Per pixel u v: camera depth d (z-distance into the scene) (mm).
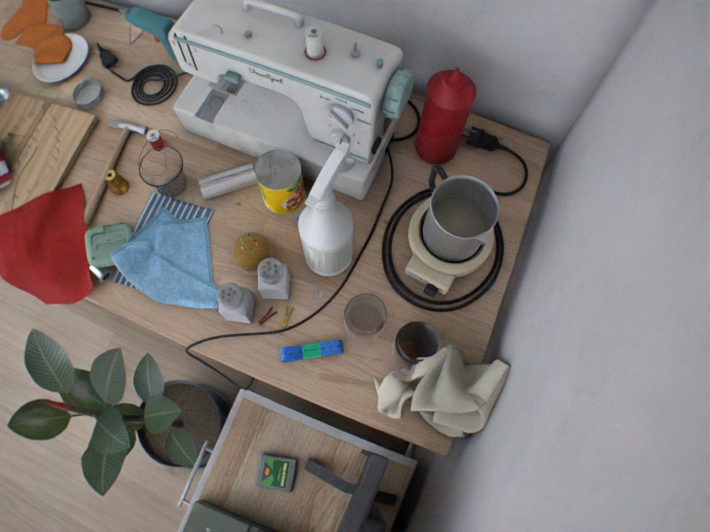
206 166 1021
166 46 1060
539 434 533
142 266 947
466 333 925
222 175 974
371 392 893
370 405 887
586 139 826
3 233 955
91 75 1092
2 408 1580
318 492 1082
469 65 960
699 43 450
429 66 1006
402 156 1029
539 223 978
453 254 889
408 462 1102
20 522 1469
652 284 403
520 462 554
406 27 933
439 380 818
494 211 845
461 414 815
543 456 495
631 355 394
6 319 1672
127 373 1626
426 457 1214
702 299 316
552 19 784
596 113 814
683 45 494
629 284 451
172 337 919
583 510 363
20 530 1461
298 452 1108
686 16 506
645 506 286
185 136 1042
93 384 919
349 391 894
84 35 1129
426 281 922
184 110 963
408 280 954
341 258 876
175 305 937
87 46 1103
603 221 593
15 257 949
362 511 635
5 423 1565
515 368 746
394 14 914
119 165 1022
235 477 1090
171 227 960
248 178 977
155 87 1080
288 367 905
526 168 1013
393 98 772
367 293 946
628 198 532
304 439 1116
